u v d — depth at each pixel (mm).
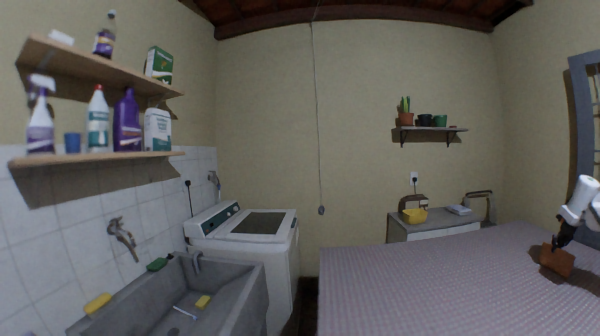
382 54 1417
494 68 1302
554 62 627
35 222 247
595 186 205
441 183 1478
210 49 1390
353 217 1568
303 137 1539
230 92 1548
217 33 1405
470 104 1380
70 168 399
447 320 406
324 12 1322
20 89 180
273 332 1038
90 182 486
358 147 1512
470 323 359
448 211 1352
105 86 528
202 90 1341
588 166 434
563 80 592
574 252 358
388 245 995
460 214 1213
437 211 1395
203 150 1388
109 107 566
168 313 711
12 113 168
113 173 603
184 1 924
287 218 1322
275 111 1536
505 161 1376
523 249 591
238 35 1492
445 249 830
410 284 633
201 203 1328
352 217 1569
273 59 1494
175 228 1004
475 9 1051
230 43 1505
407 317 470
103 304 396
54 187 332
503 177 1406
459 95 1384
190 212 1179
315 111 1512
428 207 1508
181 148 1114
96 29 409
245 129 1568
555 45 562
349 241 1590
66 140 323
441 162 1462
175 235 994
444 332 366
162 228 891
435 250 845
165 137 816
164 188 942
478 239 836
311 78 1487
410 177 1489
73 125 406
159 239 854
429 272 679
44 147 251
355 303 584
